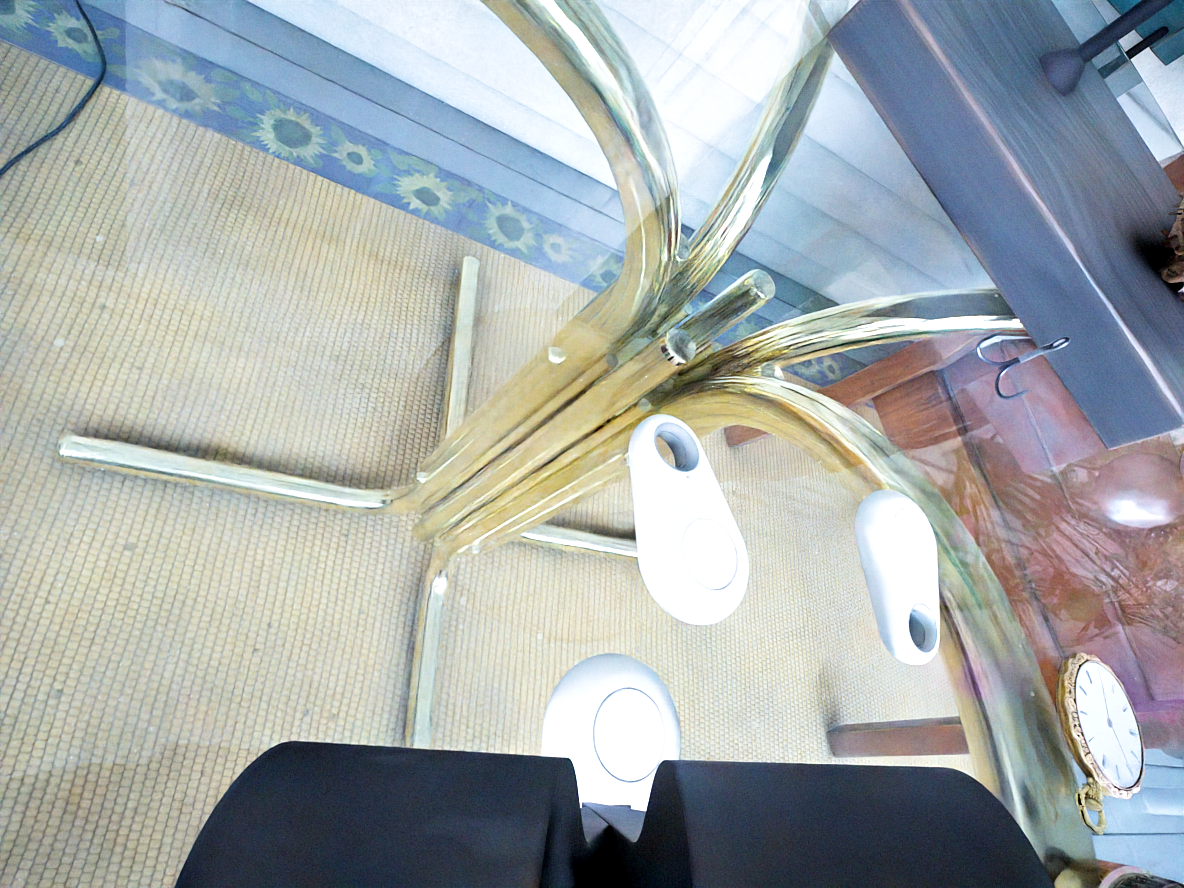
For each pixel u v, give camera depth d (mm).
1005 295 321
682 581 153
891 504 205
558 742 128
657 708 139
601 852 65
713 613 157
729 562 162
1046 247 301
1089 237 312
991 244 314
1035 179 299
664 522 157
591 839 58
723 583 159
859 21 303
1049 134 333
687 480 165
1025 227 302
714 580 158
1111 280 308
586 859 55
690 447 172
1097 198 340
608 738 131
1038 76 358
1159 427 309
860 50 308
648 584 156
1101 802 219
